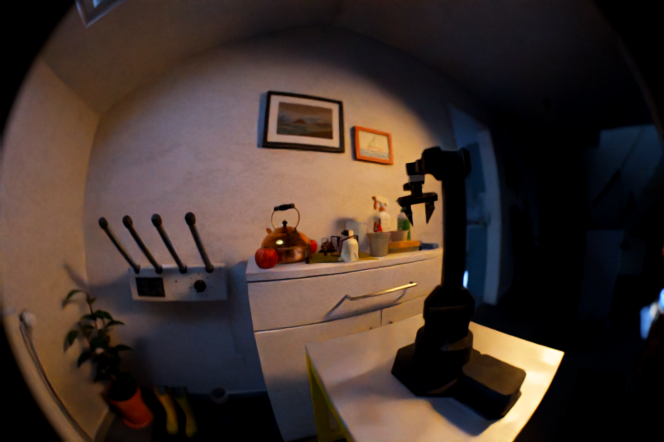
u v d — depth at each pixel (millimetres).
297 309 543
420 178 661
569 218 3520
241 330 825
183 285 661
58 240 284
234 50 775
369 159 1072
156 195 677
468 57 1145
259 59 838
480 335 413
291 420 518
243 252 843
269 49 854
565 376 432
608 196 1409
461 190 311
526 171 2626
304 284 553
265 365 500
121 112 541
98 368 285
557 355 207
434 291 346
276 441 543
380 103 1136
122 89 481
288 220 923
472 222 5827
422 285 729
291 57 908
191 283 676
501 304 1723
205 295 698
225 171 808
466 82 1513
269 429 608
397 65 1219
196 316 743
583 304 717
